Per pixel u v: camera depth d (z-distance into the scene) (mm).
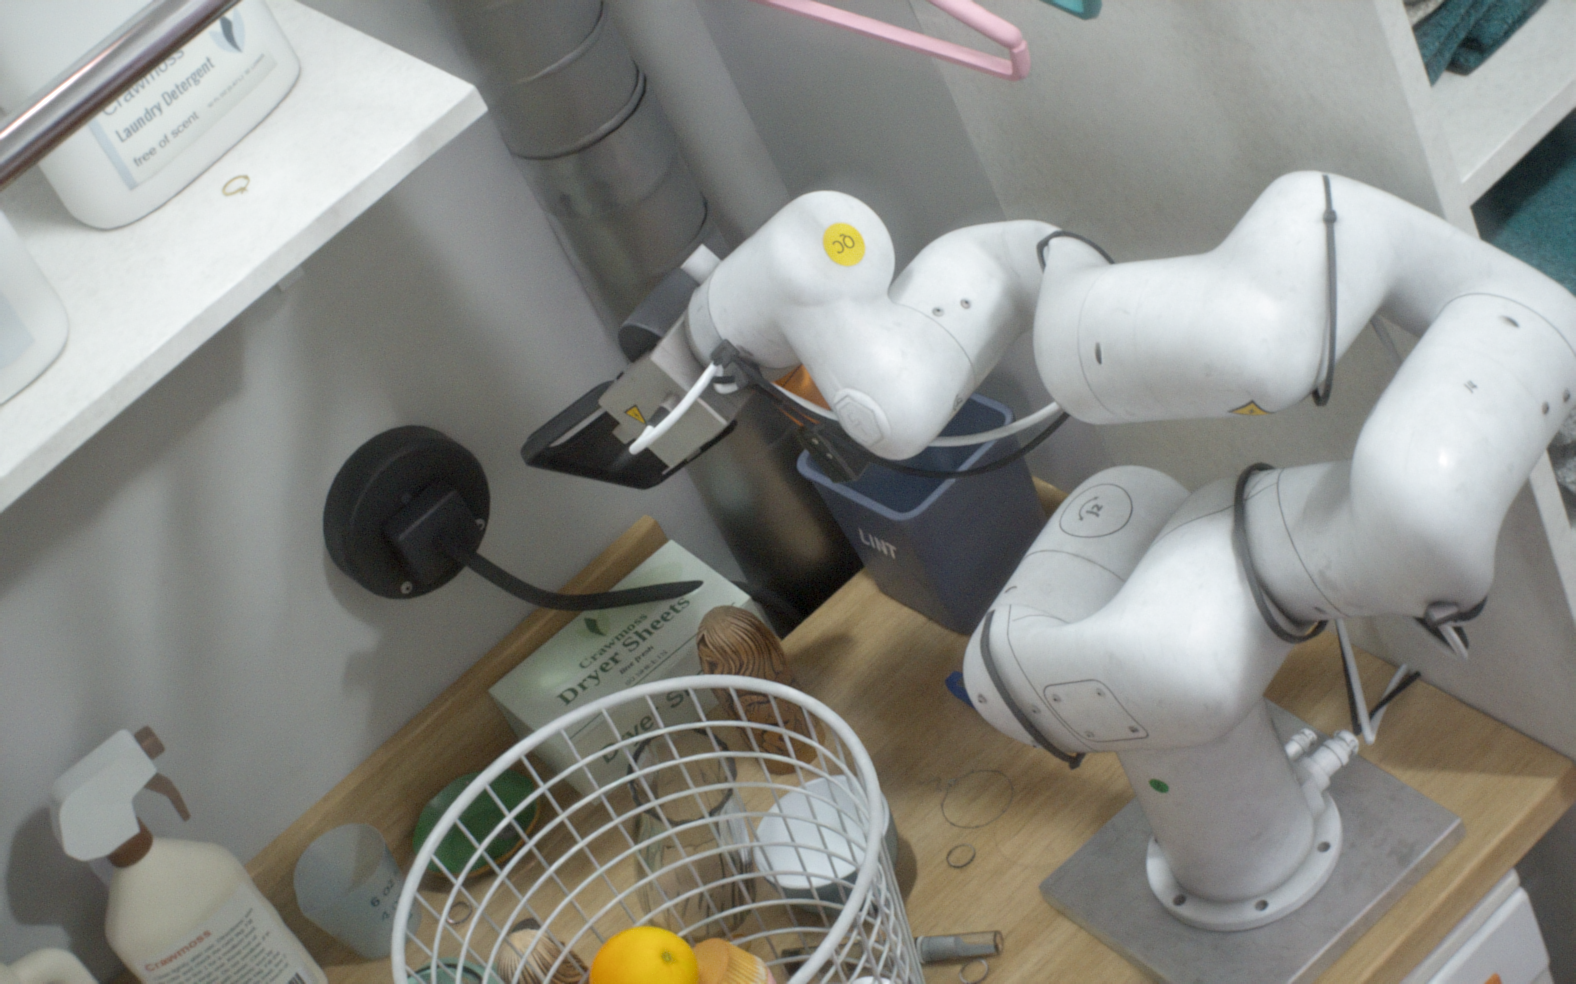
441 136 1906
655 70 2336
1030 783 2232
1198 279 1692
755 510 2417
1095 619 1794
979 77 2065
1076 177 2057
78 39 1870
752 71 2337
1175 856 2047
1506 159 1766
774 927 2225
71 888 2275
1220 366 1675
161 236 1922
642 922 2073
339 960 2355
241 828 2347
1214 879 2043
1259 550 1775
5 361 1842
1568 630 1960
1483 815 2066
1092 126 1992
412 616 2374
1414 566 1645
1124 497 1898
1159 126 1926
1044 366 1767
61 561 2180
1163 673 1762
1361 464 1649
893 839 2179
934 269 1898
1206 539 1790
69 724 2228
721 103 2382
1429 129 1713
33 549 2164
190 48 1919
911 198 2277
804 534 2437
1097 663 1788
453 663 2412
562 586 2449
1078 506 1906
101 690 2235
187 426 2204
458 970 1962
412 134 1897
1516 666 2048
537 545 2421
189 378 2192
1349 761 2115
